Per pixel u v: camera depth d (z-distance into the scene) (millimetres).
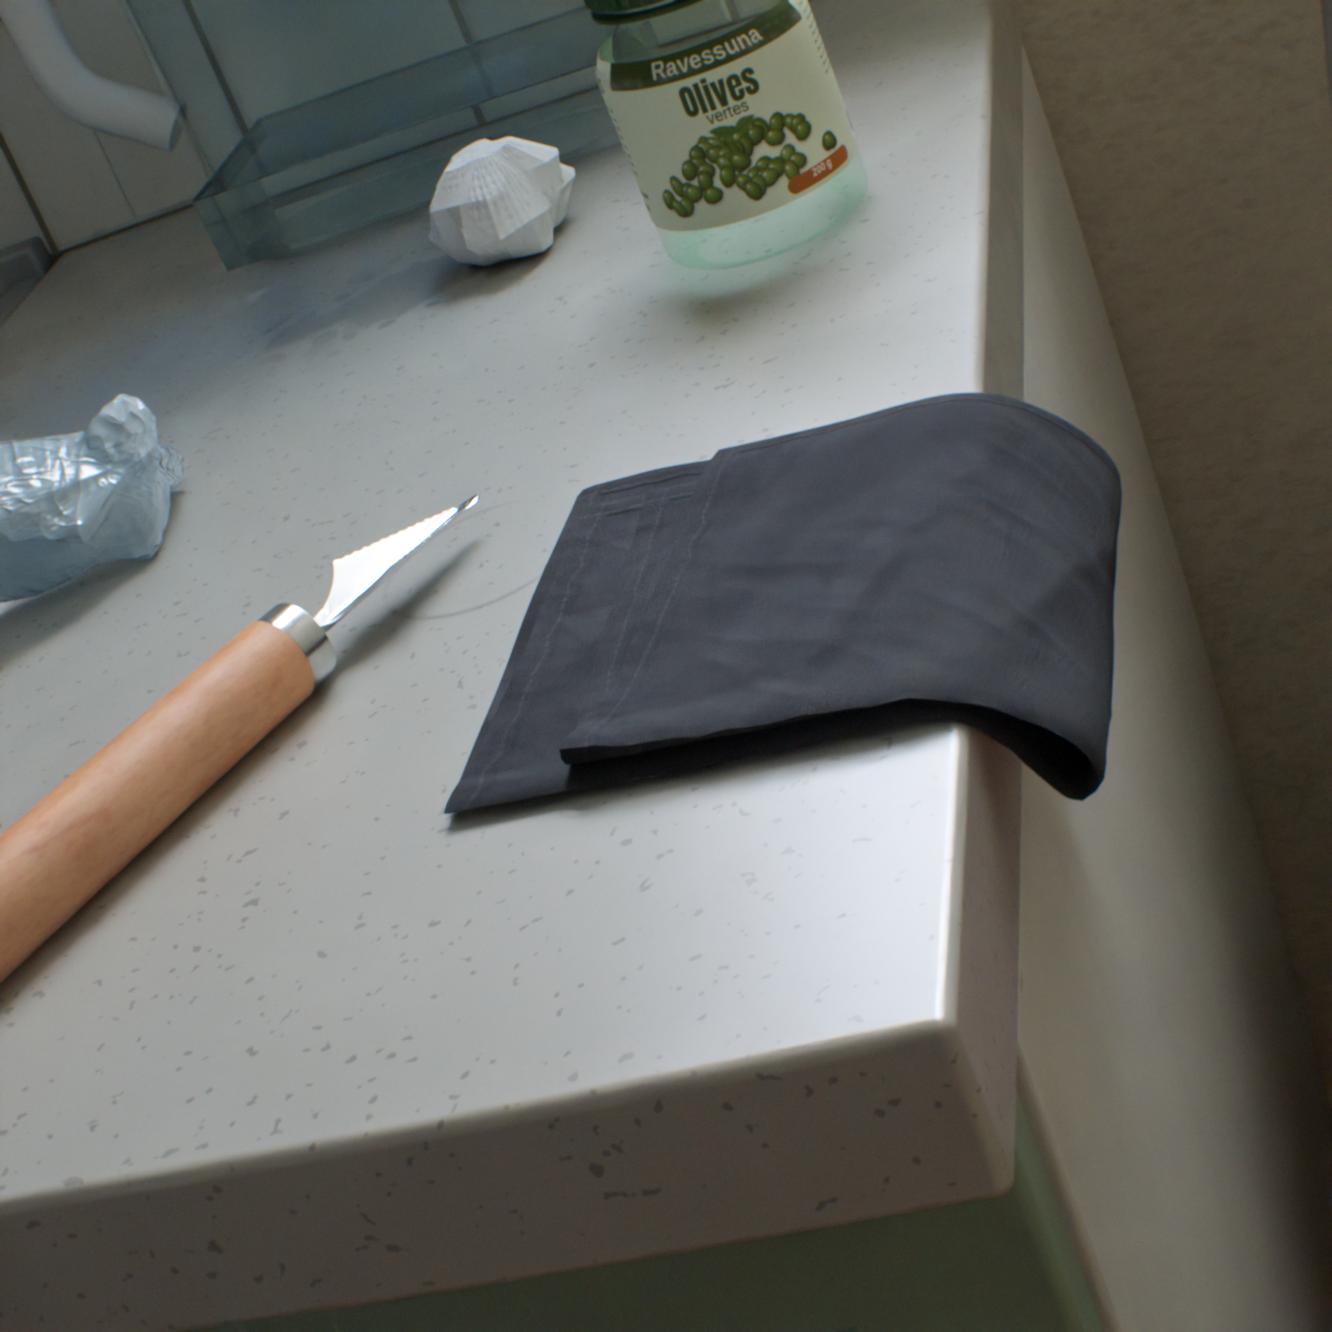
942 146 692
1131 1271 478
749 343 618
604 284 696
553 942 422
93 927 487
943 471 506
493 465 612
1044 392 672
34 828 484
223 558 627
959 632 453
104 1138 421
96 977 470
